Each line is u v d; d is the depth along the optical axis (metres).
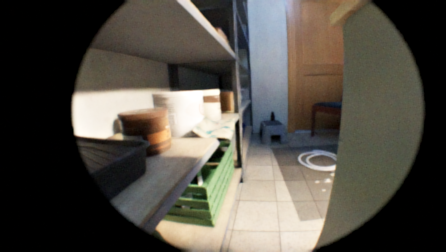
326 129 2.050
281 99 1.913
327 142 1.573
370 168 0.183
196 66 1.014
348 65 0.236
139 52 0.544
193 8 0.296
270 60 1.834
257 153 1.382
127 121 0.299
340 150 0.274
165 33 0.382
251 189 0.877
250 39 1.807
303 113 2.010
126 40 0.394
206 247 0.402
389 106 0.153
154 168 0.273
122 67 0.542
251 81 1.903
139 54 0.574
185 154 0.339
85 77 0.387
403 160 0.127
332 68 1.859
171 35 0.402
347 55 0.239
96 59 0.423
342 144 0.268
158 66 0.769
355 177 0.217
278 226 0.599
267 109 1.954
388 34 0.139
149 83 0.703
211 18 0.946
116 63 0.512
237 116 0.829
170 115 0.443
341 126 0.273
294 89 1.864
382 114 0.165
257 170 1.093
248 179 0.983
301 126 2.038
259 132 1.868
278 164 1.168
